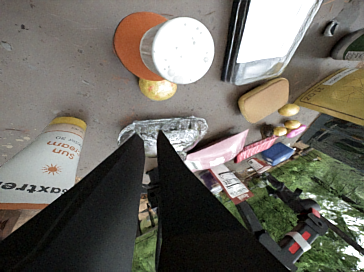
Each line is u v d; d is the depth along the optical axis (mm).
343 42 249
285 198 586
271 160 690
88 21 114
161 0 121
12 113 145
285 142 786
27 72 124
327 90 335
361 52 236
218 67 200
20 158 99
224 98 262
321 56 276
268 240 438
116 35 71
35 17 102
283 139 709
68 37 117
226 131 377
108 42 130
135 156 63
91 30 119
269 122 448
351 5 205
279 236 7891
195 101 237
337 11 204
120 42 71
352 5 206
